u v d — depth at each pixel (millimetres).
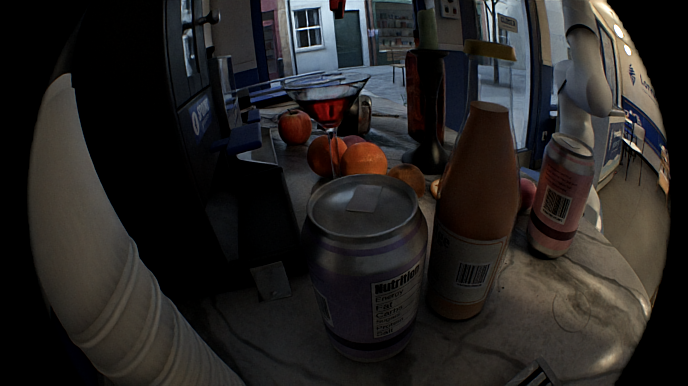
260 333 206
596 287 175
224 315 221
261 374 171
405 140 523
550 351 145
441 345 183
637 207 1387
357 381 166
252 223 316
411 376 164
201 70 251
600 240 227
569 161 177
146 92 139
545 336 159
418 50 332
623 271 169
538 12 1380
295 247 246
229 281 240
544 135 2019
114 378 54
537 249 233
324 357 186
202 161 224
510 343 167
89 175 62
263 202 354
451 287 178
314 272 135
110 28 92
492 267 161
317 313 223
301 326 212
